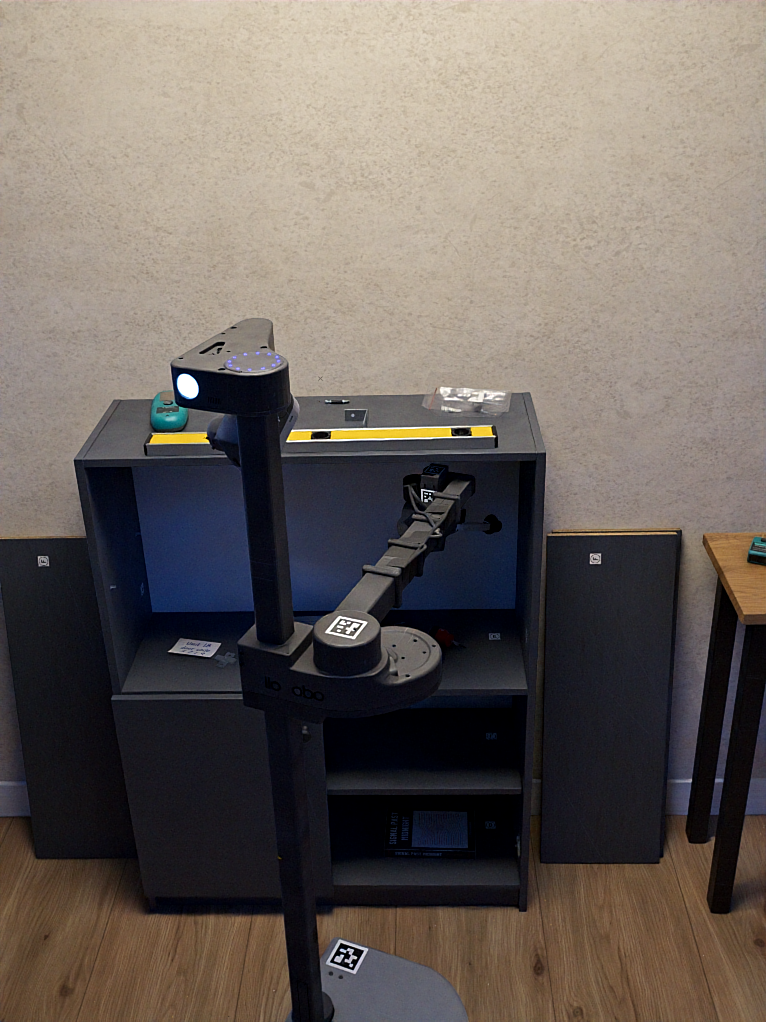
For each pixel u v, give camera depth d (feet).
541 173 6.251
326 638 4.313
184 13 5.925
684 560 7.363
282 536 4.268
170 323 6.715
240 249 6.497
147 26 5.959
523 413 6.474
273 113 6.145
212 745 6.863
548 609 7.337
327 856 7.257
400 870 7.561
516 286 6.551
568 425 6.945
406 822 7.870
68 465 7.172
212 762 6.924
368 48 5.978
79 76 6.085
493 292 6.571
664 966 7.083
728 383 6.789
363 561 7.363
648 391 6.827
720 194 6.276
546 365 6.769
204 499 7.185
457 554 7.318
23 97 6.144
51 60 6.052
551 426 6.952
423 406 6.621
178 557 7.389
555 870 7.849
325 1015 6.166
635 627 7.354
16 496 7.286
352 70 6.031
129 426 6.473
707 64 5.967
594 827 7.803
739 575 6.634
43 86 6.114
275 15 5.917
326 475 7.081
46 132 6.226
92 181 6.342
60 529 7.390
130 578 7.026
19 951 7.343
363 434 6.094
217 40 5.981
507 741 7.517
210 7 5.908
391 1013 6.223
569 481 7.122
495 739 7.540
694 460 7.030
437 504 5.838
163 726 6.806
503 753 7.405
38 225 6.466
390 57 5.996
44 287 6.635
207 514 7.234
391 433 6.095
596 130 6.137
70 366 6.860
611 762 7.650
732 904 7.523
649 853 7.849
